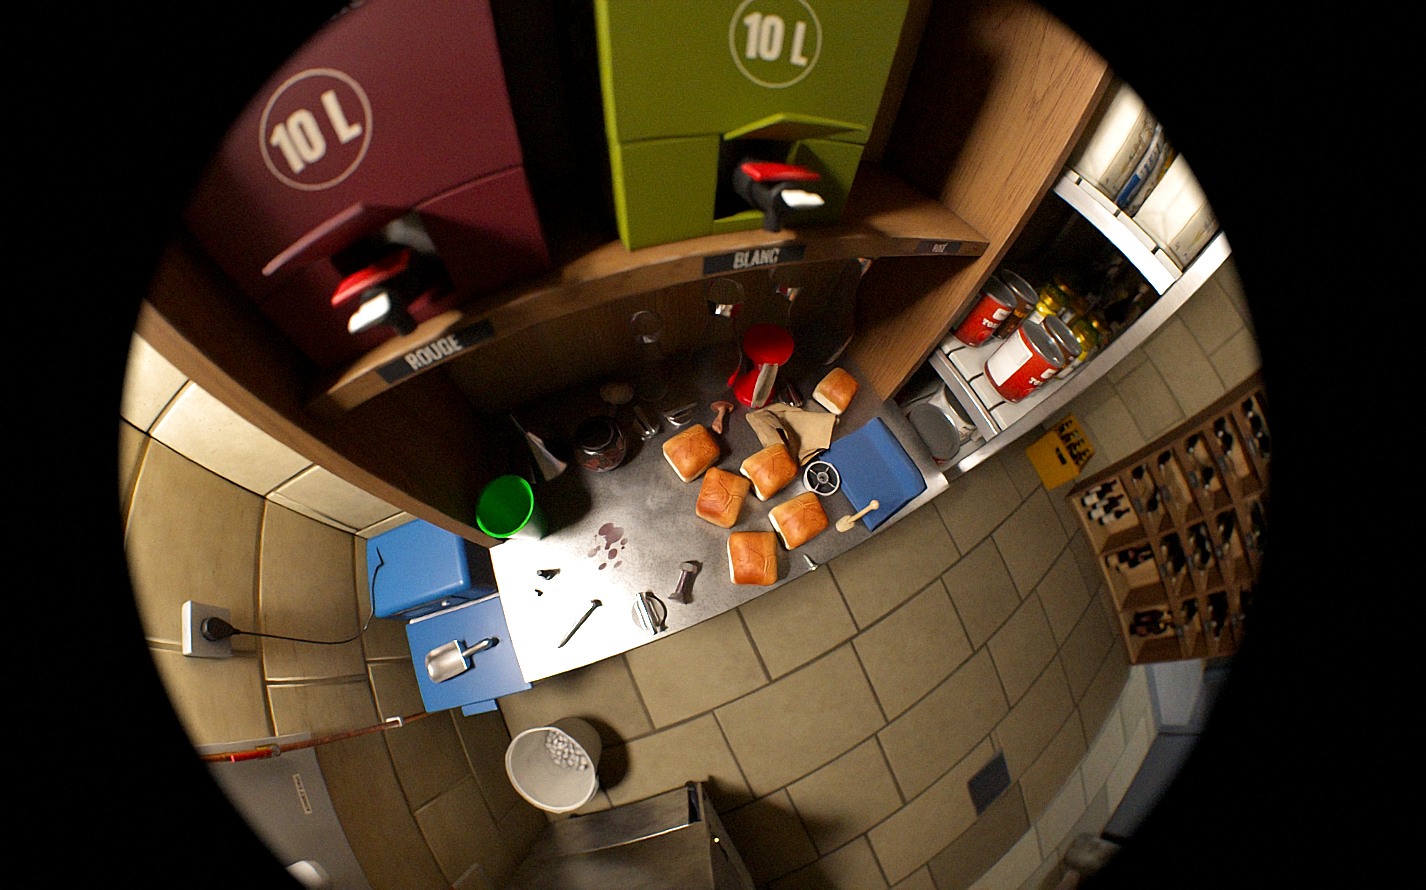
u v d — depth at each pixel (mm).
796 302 621
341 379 159
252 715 186
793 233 229
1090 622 1084
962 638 1115
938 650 1100
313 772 231
